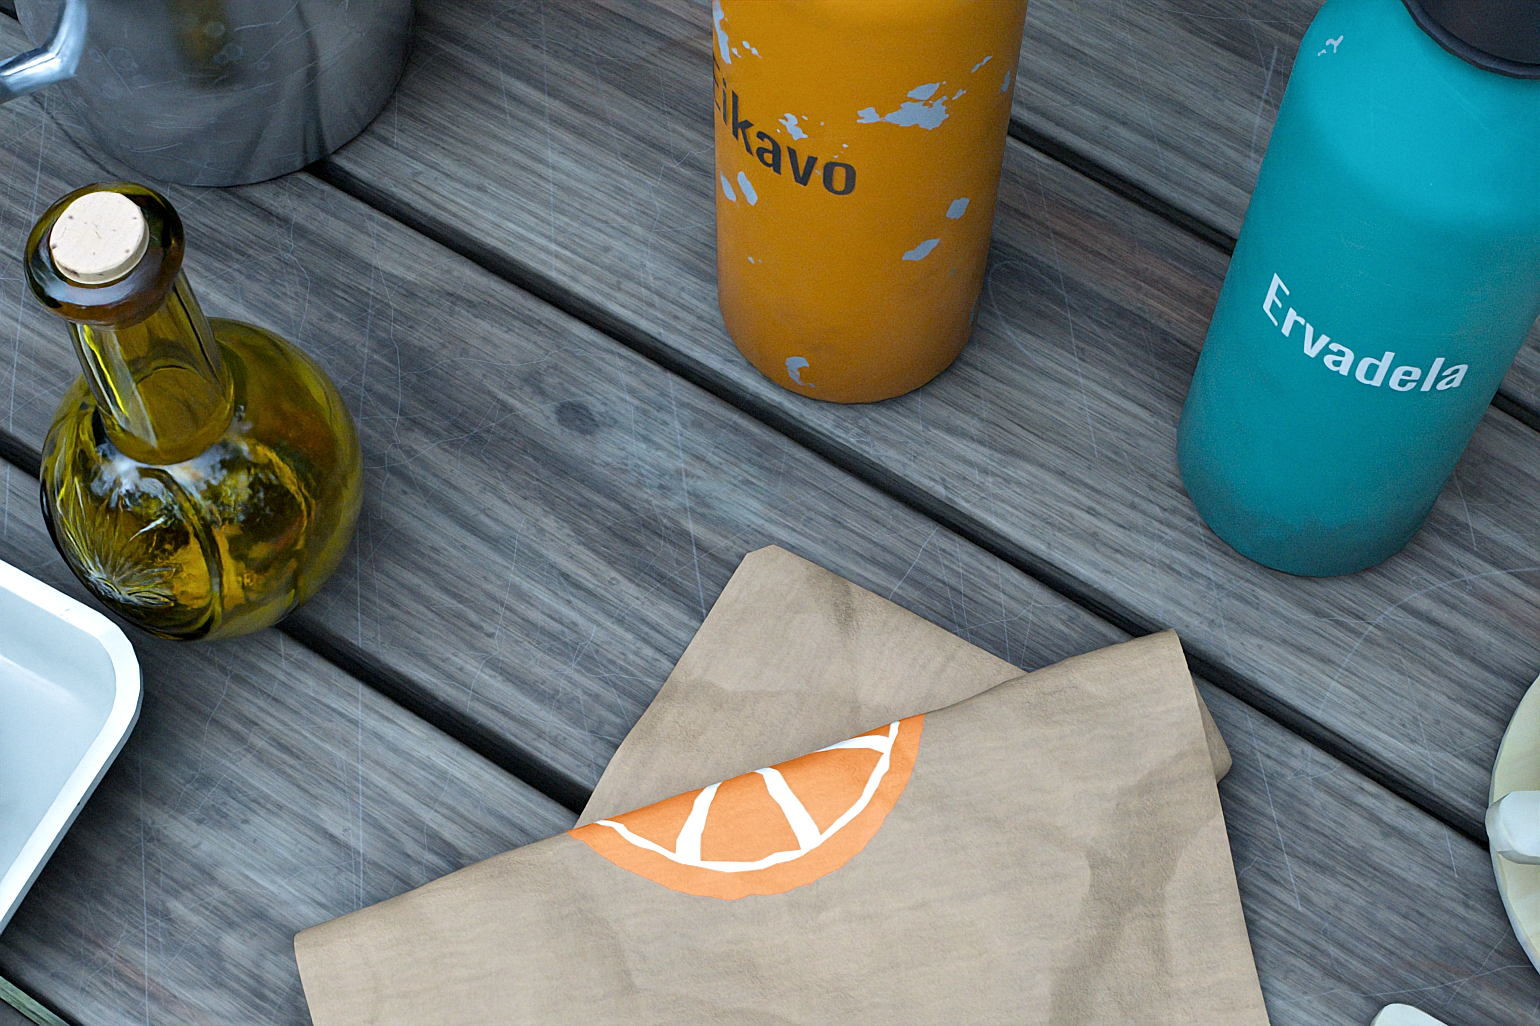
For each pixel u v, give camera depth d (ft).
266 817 1.936
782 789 1.870
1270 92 2.174
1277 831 1.947
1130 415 2.061
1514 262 1.534
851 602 1.982
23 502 2.022
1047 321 2.089
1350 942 1.919
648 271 2.098
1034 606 2.004
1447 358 1.652
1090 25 2.193
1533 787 1.917
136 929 1.906
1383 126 1.470
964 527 2.060
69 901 1.912
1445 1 1.368
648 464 2.039
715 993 1.832
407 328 2.077
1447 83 1.427
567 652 1.984
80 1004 1.886
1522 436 2.065
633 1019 1.819
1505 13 1.341
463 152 2.136
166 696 1.968
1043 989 1.855
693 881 1.852
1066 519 2.029
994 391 2.066
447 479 2.032
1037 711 1.894
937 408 2.060
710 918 1.849
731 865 1.859
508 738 1.964
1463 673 1.993
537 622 1.992
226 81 1.944
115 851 1.926
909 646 1.970
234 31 1.900
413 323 2.079
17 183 2.124
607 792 1.928
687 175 2.131
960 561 2.015
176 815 1.936
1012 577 2.011
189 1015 1.885
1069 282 2.102
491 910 1.830
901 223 1.782
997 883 1.868
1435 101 1.438
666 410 2.055
